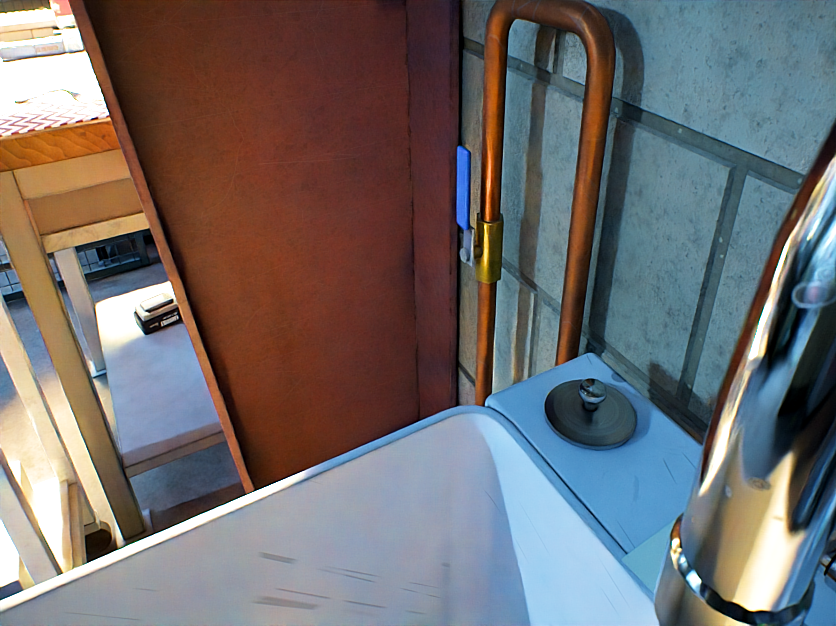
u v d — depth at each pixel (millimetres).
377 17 748
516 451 462
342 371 964
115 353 1687
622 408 472
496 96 586
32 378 1185
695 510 113
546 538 450
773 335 90
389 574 520
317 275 867
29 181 1041
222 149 729
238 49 689
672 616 123
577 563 422
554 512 434
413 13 749
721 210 461
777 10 387
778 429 92
